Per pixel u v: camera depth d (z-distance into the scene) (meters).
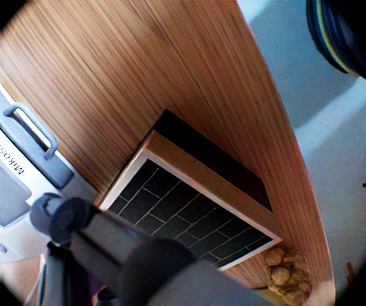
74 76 0.170
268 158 0.190
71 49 0.157
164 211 0.137
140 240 0.052
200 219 0.136
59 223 0.058
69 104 0.186
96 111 0.186
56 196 0.075
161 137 0.131
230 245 0.148
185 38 0.144
